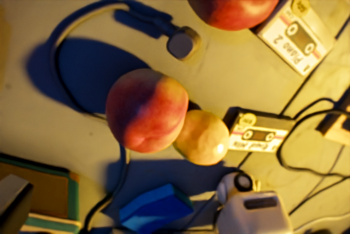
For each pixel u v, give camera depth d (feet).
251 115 1.206
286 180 1.696
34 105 0.986
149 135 0.867
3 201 0.214
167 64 1.011
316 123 1.415
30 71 0.901
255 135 1.301
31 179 1.054
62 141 1.120
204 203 1.632
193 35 0.837
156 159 1.305
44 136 1.083
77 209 1.081
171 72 1.036
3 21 0.772
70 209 1.060
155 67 1.008
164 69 1.021
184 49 0.831
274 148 1.398
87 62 0.935
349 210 2.405
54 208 1.018
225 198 1.405
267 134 1.317
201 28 0.951
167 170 1.370
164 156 1.304
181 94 0.901
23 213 0.248
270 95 1.214
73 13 0.820
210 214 1.732
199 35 0.887
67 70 0.935
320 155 1.620
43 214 0.978
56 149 1.138
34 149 1.112
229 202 1.280
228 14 0.678
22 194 0.241
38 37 0.837
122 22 0.877
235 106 1.208
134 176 1.346
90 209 1.442
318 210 2.156
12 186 0.242
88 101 1.032
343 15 1.028
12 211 0.213
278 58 1.099
